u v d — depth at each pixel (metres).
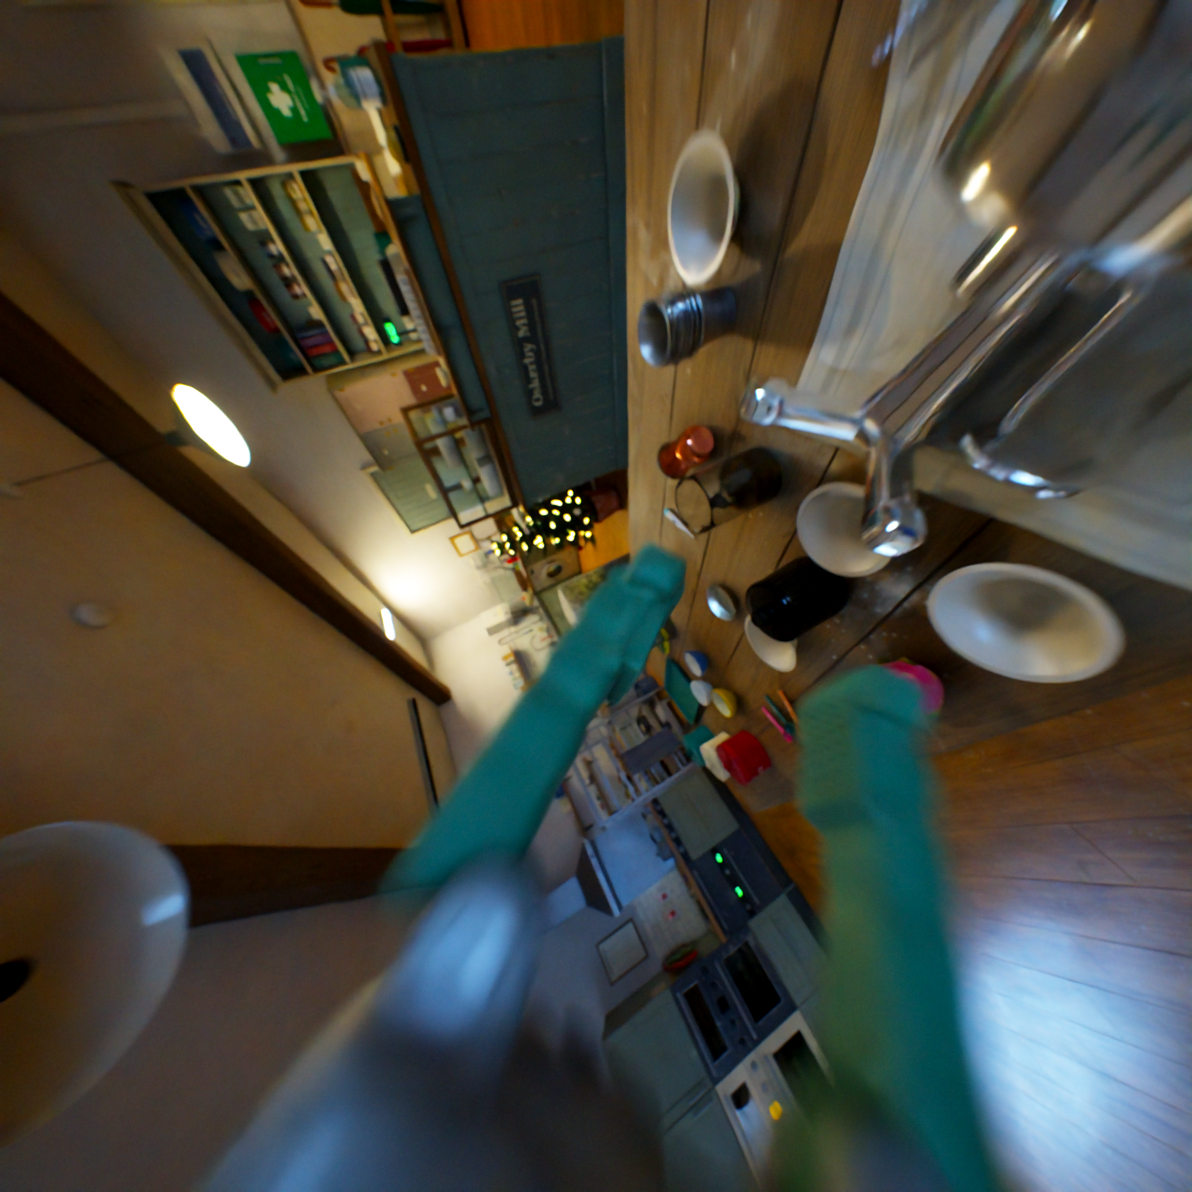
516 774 0.064
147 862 0.725
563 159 1.407
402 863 0.054
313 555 3.782
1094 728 0.960
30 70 1.801
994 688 0.421
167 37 1.901
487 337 1.692
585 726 0.074
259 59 1.992
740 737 1.058
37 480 1.596
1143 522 0.276
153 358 2.616
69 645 1.430
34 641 1.334
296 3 1.978
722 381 0.583
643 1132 0.062
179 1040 1.214
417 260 1.407
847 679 0.099
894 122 0.300
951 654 0.448
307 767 2.329
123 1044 0.581
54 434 1.764
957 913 1.700
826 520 0.495
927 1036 0.055
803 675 0.724
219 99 2.048
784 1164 0.051
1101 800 1.015
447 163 1.274
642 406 0.820
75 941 0.642
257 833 1.807
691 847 3.606
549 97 1.282
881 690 0.090
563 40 1.538
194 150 2.149
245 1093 1.311
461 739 5.044
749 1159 0.055
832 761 0.090
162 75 1.960
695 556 0.899
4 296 1.599
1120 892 1.071
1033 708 0.395
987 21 0.244
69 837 0.642
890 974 0.059
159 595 1.899
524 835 0.059
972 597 0.379
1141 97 0.130
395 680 4.303
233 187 2.168
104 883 0.685
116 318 2.423
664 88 0.461
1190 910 0.947
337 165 2.375
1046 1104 1.723
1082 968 1.275
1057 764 1.072
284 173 2.300
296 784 2.181
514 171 1.366
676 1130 2.614
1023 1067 1.753
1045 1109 1.743
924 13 0.265
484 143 1.283
